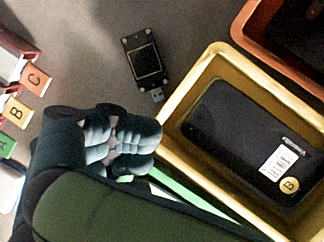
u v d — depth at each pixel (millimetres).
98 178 67
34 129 372
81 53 342
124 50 326
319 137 328
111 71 343
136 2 322
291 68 276
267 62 277
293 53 304
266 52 275
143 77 330
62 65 348
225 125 319
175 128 337
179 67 332
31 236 77
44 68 352
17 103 333
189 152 347
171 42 327
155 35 327
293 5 293
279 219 353
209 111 317
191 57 328
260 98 326
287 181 325
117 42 334
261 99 326
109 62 341
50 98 360
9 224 411
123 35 332
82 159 82
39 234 62
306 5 292
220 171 351
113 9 326
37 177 69
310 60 303
